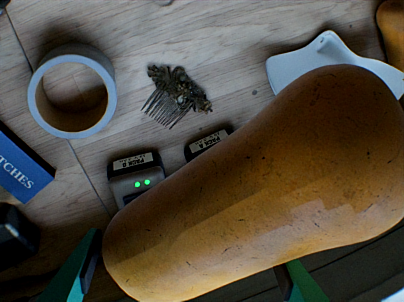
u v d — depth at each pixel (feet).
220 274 0.378
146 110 1.358
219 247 0.355
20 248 1.384
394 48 1.319
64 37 1.135
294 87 0.330
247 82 1.394
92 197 1.513
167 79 1.291
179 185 0.389
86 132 1.175
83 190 1.483
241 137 0.356
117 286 1.577
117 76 1.259
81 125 1.204
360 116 0.272
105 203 1.546
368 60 1.289
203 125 1.452
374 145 0.265
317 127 0.286
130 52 1.223
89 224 1.589
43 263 1.659
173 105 1.374
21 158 1.261
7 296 1.657
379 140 0.265
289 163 0.301
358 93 0.282
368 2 1.313
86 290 0.383
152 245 0.393
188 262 0.377
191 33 1.238
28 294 1.643
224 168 0.351
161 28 1.203
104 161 1.433
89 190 1.490
